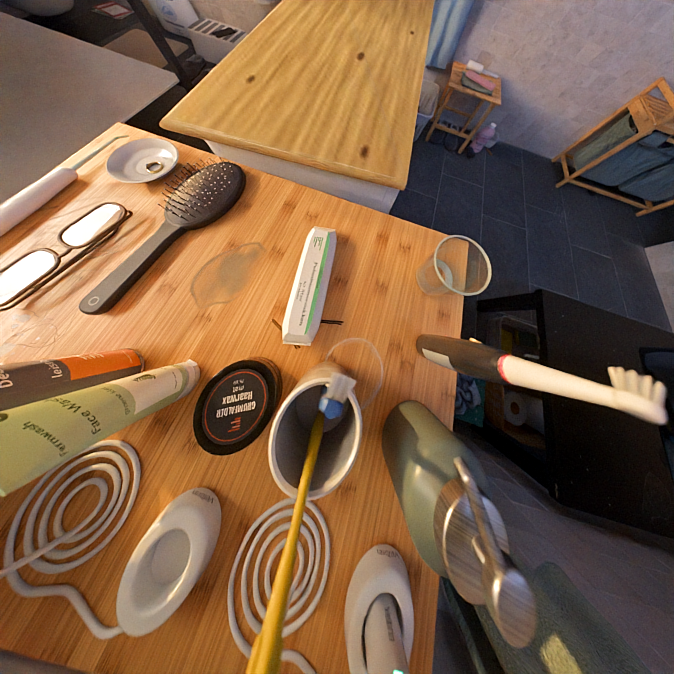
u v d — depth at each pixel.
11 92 1.004
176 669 0.163
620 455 0.617
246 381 0.219
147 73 1.202
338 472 0.162
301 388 0.176
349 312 0.294
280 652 0.083
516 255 1.383
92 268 0.264
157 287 0.267
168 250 0.288
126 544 0.183
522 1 1.156
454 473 0.156
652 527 0.559
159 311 0.257
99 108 1.050
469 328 1.128
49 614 0.164
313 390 0.245
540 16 1.185
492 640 0.202
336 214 0.356
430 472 0.158
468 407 0.814
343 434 0.206
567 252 1.469
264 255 0.307
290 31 0.497
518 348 1.123
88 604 0.168
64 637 0.161
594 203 1.741
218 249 0.300
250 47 0.445
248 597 0.183
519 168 1.764
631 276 1.477
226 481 0.209
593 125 1.575
